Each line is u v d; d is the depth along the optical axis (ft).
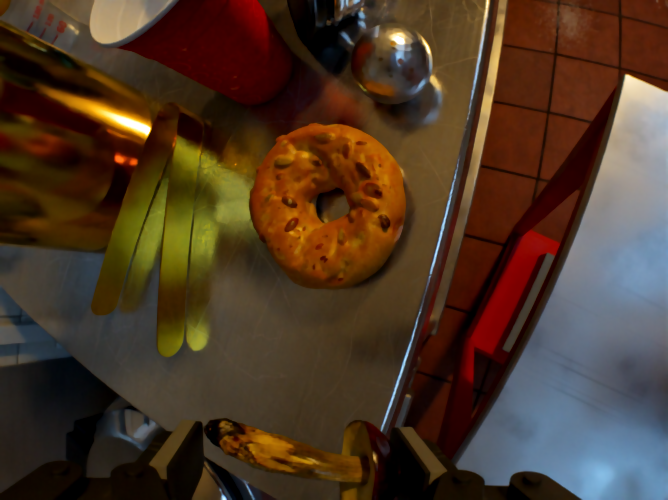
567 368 0.596
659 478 0.490
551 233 2.998
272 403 0.691
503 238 3.154
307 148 0.620
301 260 0.597
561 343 0.606
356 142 0.590
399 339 0.614
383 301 0.630
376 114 0.665
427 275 0.607
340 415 0.638
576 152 0.945
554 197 1.382
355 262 0.565
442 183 0.610
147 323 0.834
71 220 0.733
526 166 3.123
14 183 0.566
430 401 3.253
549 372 0.608
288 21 0.762
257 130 0.760
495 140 3.245
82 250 0.879
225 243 0.762
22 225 0.640
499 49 2.534
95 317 0.919
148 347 0.828
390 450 0.341
